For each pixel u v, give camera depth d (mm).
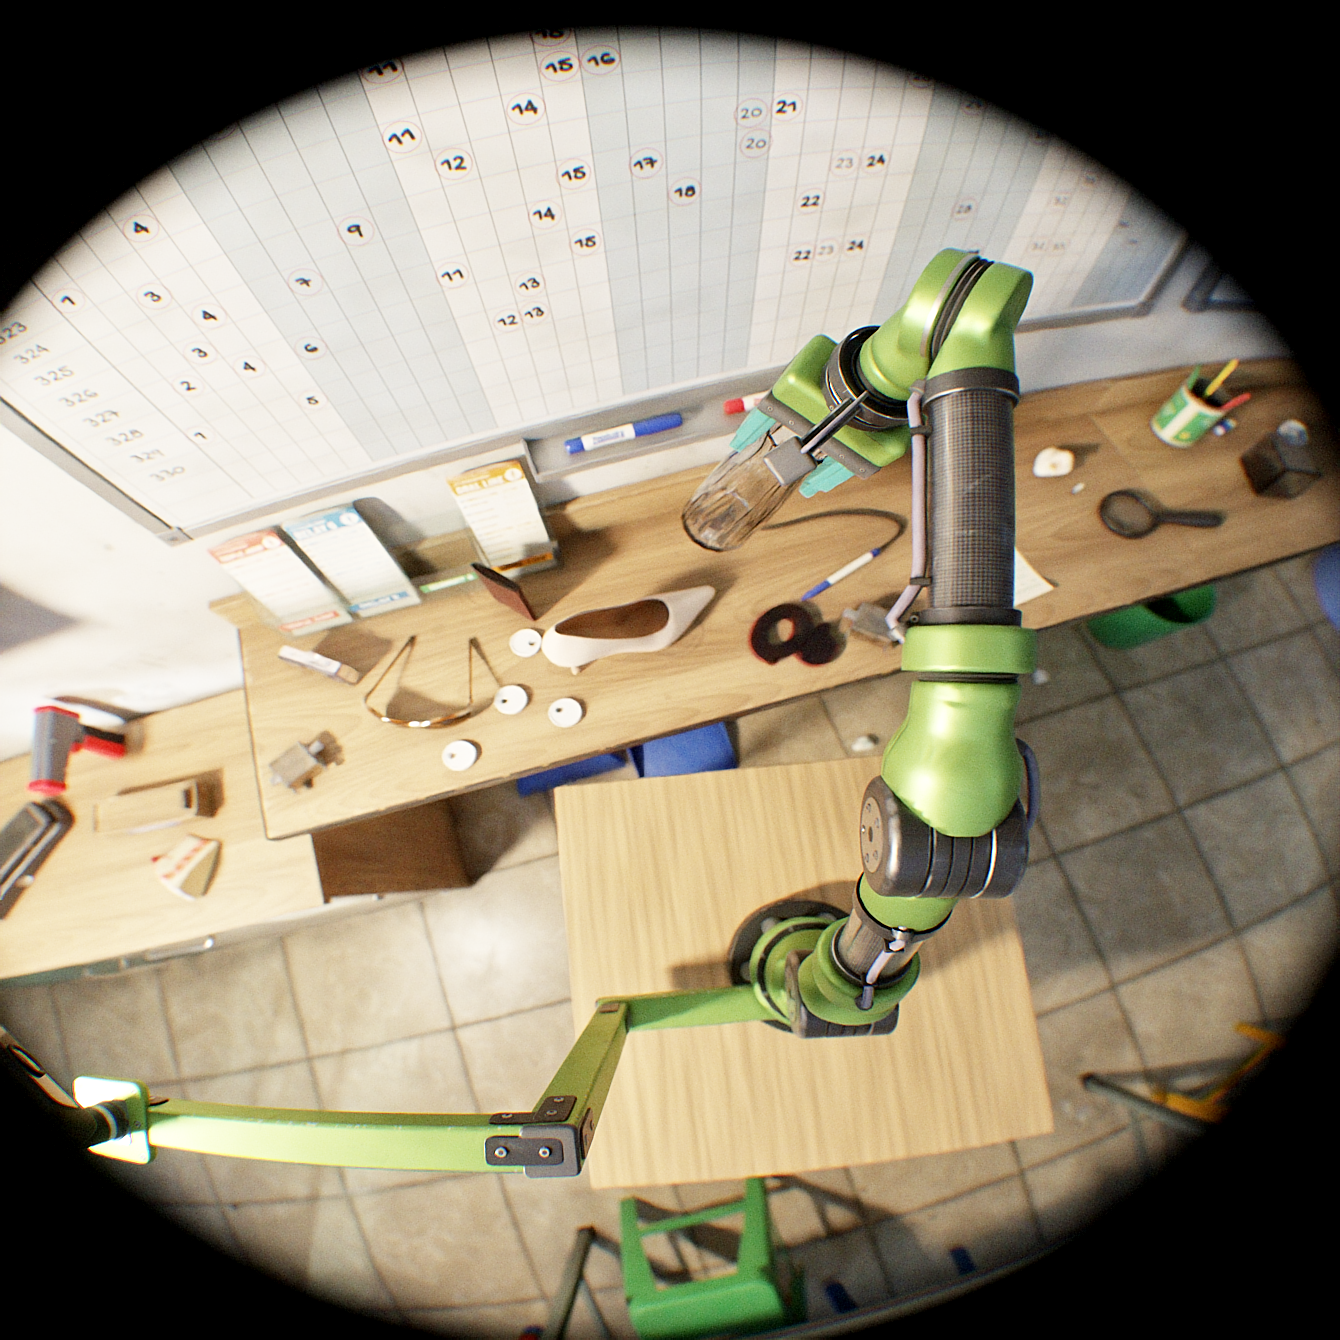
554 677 837
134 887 977
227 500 648
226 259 408
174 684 1023
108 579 725
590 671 837
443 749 814
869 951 423
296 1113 361
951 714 303
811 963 530
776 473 373
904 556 863
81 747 966
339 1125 344
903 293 615
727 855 824
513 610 873
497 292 507
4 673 833
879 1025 529
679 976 780
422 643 866
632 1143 718
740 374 681
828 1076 729
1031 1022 731
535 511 796
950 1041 732
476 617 873
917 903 355
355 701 844
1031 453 907
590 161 416
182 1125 344
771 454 368
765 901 802
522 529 819
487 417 646
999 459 293
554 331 563
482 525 794
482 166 400
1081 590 830
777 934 696
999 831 312
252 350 490
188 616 853
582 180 429
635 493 845
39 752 885
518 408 646
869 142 439
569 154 407
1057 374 836
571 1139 333
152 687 1010
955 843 313
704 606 841
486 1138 336
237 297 440
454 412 627
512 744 811
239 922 950
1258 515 853
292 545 777
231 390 521
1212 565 831
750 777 855
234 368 501
